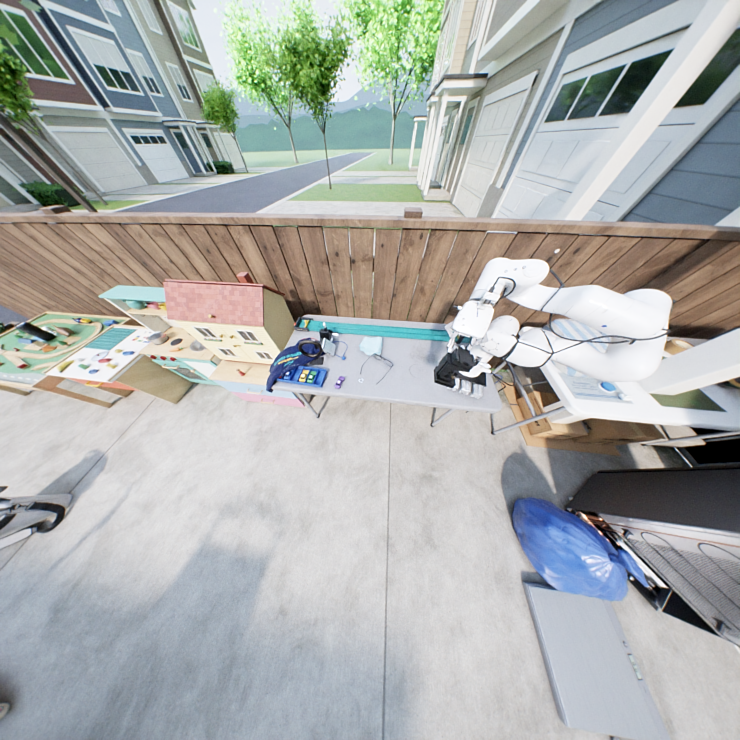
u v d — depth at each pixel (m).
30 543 1.005
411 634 0.814
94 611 0.854
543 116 2.721
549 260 0.895
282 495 1.151
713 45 0.720
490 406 0.771
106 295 1.055
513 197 3.270
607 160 1.024
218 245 1.035
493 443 1.336
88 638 0.804
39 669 0.749
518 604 0.863
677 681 0.719
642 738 0.628
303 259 1.046
